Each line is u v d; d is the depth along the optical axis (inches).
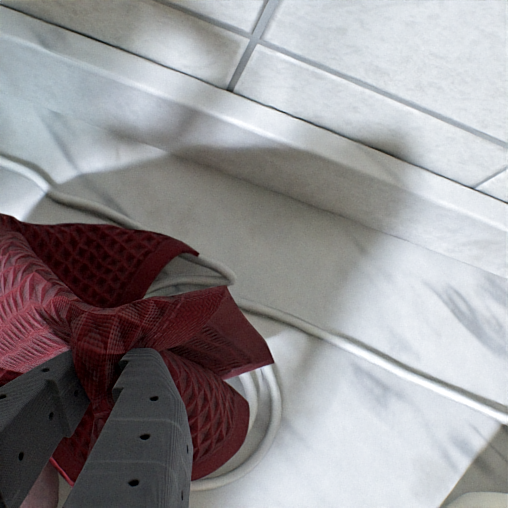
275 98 12.08
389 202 13.22
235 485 12.14
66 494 11.23
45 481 9.59
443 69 9.97
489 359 14.63
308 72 11.04
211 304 5.28
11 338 6.77
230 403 8.05
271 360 11.60
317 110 12.08
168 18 10.59
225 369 11.31
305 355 13.35
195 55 11.40
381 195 13.02
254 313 13.31
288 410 12.89
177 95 11.66
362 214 14.12
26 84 12.48
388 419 13.45
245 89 12.06
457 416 13.95
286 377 13.09
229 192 13.99
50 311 5.07
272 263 13.77
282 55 10.81
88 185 13.10
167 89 11.64
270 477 12.37
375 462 13.08
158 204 13.42
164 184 13.60
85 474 3.30
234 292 13.32
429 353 14.22
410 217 13.62
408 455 13.34
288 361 13.20
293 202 14.37
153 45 11.44
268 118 12.08
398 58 10.02
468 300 14.95
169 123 12.50
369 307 14.13
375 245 14.66
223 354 9.96
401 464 13.23
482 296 15.10
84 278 12.25
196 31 10.74
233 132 12.18
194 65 11.71
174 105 11.79
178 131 12.72
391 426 13.43
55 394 4.33
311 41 10.20
